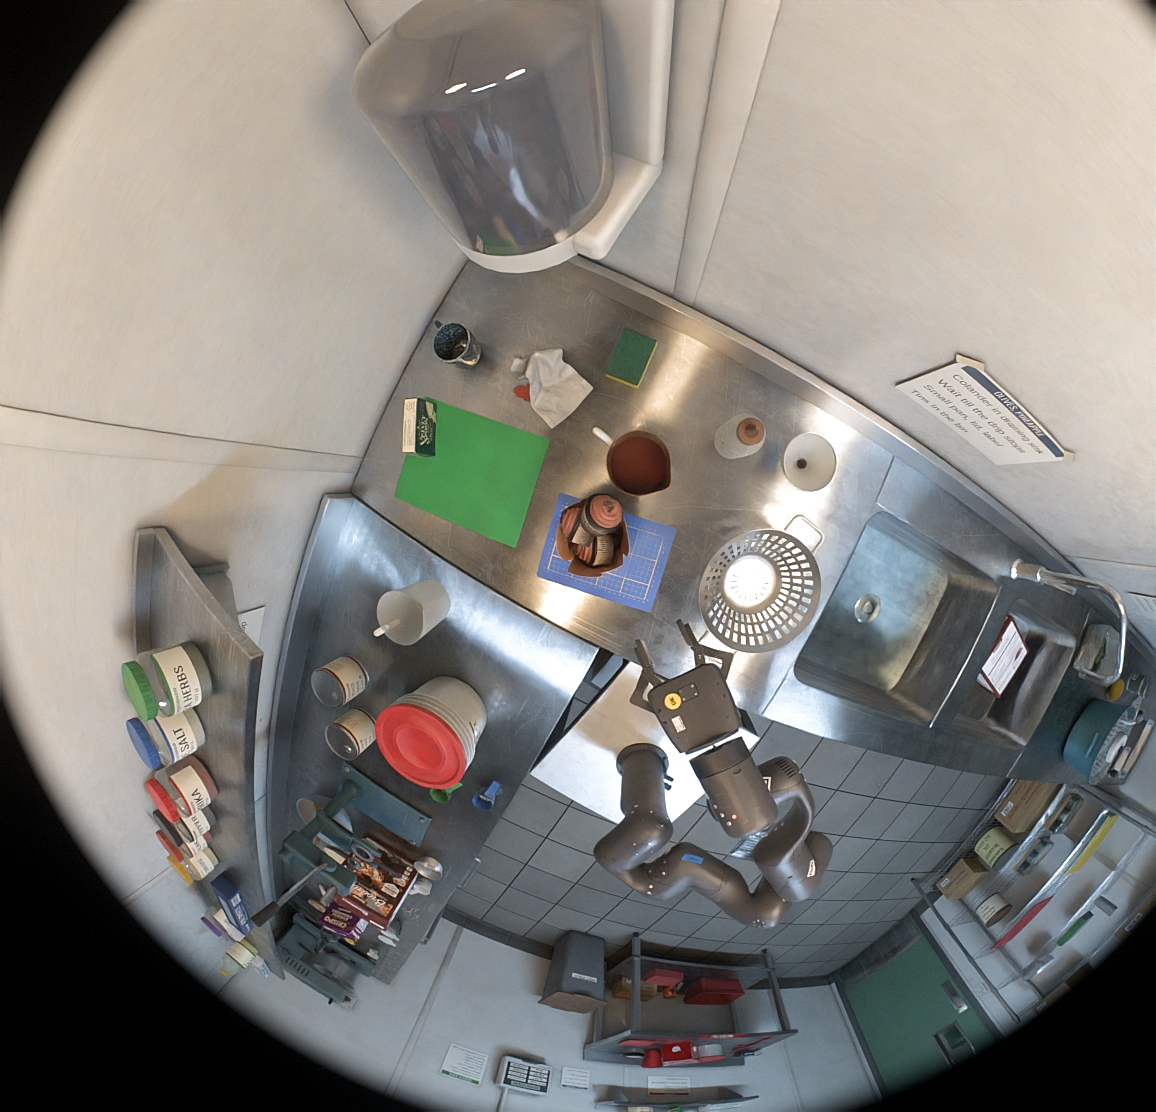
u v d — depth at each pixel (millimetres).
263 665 713
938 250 348
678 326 889
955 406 591
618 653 877
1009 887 1036
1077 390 351
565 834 1691
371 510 895
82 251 117
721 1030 978
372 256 635
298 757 848
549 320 918
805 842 537
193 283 311
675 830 1694
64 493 167
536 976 1291
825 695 869
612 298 915
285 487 668
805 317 643
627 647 878
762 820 406
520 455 899
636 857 597
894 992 912
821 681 946
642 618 882
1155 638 682
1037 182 194
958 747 852
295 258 471
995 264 307
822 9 175
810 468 848
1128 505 416
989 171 223
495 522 891
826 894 1641
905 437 802
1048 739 841
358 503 895
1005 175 214
